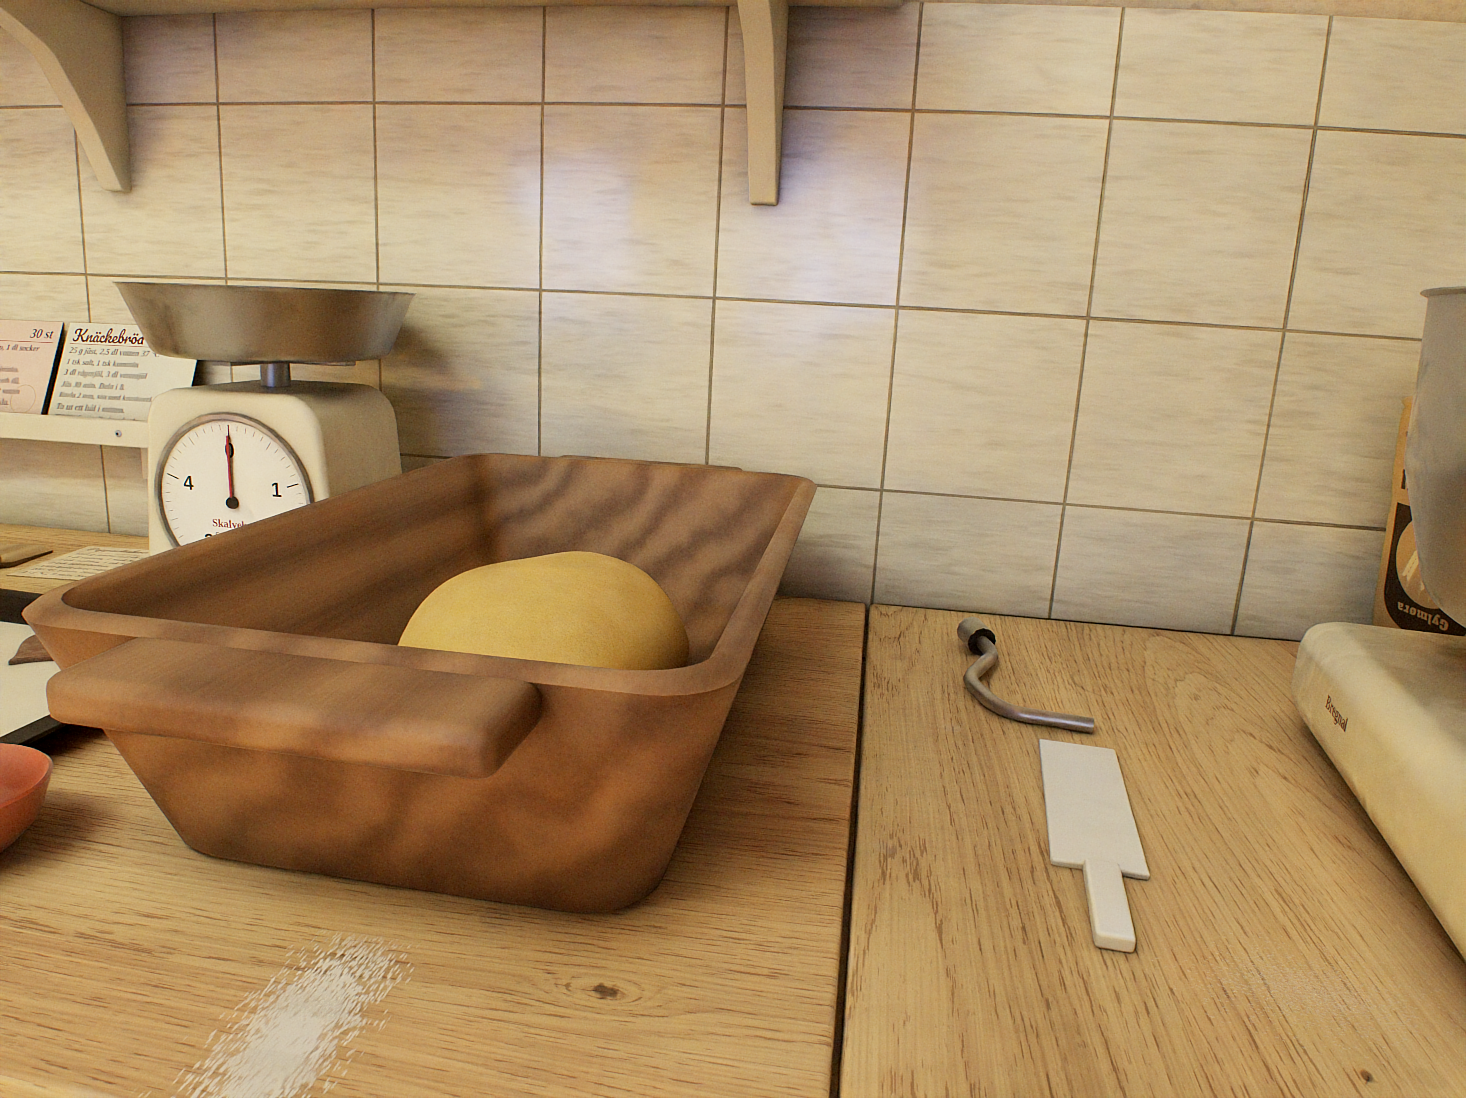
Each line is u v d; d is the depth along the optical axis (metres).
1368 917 0.412
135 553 0.881
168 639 0.348
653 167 0.795
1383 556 0.729
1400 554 0.710
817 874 0.430
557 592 0.532
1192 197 0.737
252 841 0.399
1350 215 0.722
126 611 0.411
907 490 0.824
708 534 0.757
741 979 0.359
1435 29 0.684
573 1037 0.325
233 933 0.367
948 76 0.745
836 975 0.365
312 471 0.696
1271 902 0.421
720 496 0.758
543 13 0.780
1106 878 0.422
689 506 0.760
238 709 0.300
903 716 0.608
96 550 0.884
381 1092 0.296
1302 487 0.773
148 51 0.838
